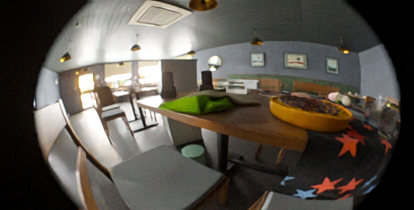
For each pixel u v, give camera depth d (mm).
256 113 271
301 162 135
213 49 4187
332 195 81
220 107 300
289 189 158
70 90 1848
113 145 1022
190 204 211
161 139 1325
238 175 763
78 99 2378
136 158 397
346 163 78
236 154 1015
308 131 153
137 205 154
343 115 136
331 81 2205
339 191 70
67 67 1101
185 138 1236
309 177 127
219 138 671
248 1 927
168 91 545
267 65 3303
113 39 1498
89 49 1243
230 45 3730
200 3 784
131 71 4616
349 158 77
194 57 4874
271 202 198
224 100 308
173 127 1120
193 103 283
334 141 108
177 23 1730
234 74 3994
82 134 1050
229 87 649
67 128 130
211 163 927
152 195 219
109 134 1250
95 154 727
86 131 1198
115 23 871
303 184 135
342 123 123
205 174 352
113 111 1195
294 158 870
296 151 973
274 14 1218
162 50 3817
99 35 948
